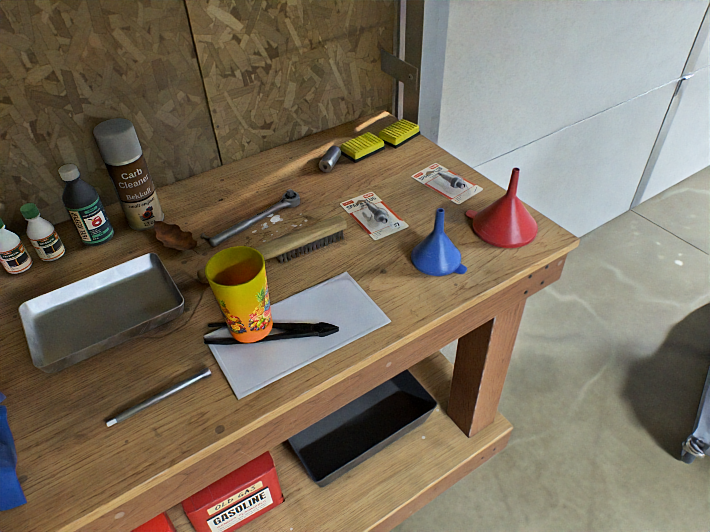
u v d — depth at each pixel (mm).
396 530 1445
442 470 1333
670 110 2071
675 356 1829
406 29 1161
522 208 957
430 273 912
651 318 1952
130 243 997
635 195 2329
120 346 822
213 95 1099
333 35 1175
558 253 955
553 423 1660
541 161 1775
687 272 2115
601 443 1609
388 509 1268
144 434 714
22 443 710
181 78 1044
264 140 1227
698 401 1702
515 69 1451
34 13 858
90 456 694
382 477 1324
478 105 1450
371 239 987
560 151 1806
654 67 1838
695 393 1723
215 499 1125
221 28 1033
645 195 2395
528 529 1438
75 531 664
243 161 1188
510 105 1525
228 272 793
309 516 1262
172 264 953
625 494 1498
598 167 2013
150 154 1095
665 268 2134
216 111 1123
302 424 821
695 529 1427
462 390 1316
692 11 1774
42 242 936
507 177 1718
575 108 1713
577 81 1638
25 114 930
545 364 1819
